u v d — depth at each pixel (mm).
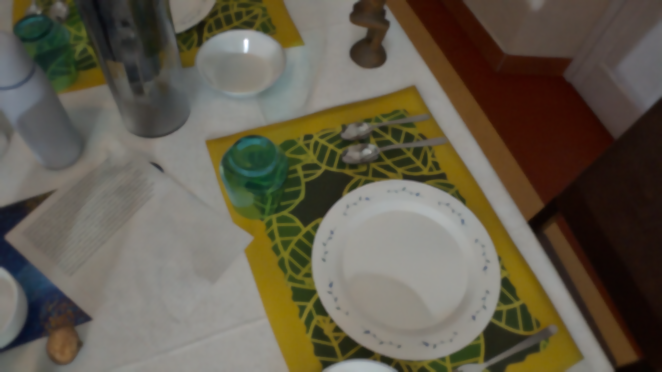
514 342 622
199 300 609
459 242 684
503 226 714
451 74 1959
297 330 602
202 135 744
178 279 618
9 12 847
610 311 1481
